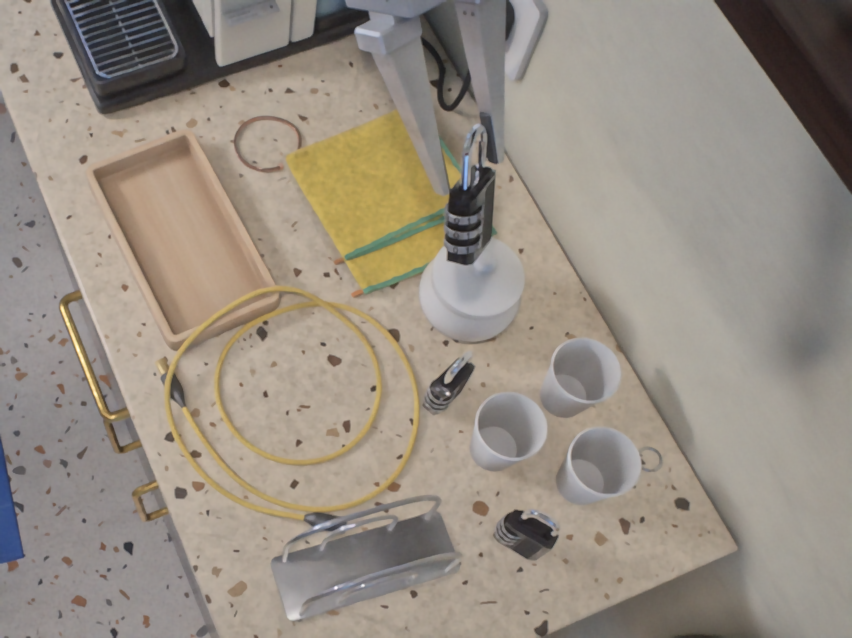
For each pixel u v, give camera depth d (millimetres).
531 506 813
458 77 959
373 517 745
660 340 807
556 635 1280
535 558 788
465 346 861
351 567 788
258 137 930
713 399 768
